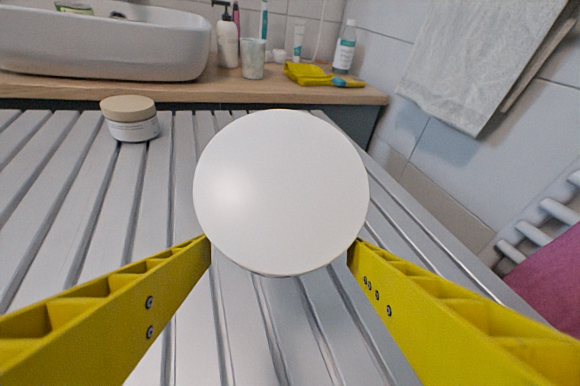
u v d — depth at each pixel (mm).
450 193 670
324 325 234
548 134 473
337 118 811
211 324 221
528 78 462
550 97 466
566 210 398
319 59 1093
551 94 464
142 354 68
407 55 754
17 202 306
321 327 233
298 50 986
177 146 442
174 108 625
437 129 685
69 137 417
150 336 71
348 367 209
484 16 471
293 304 246
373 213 372
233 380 193
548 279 396
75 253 256
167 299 82
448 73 537
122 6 718
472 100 513
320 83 779
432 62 595
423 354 62
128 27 498
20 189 315
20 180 326
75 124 452
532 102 490
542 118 479
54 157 371
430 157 716
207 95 618
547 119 472
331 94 732
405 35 753
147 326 70
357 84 820
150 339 72
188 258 100
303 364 206
